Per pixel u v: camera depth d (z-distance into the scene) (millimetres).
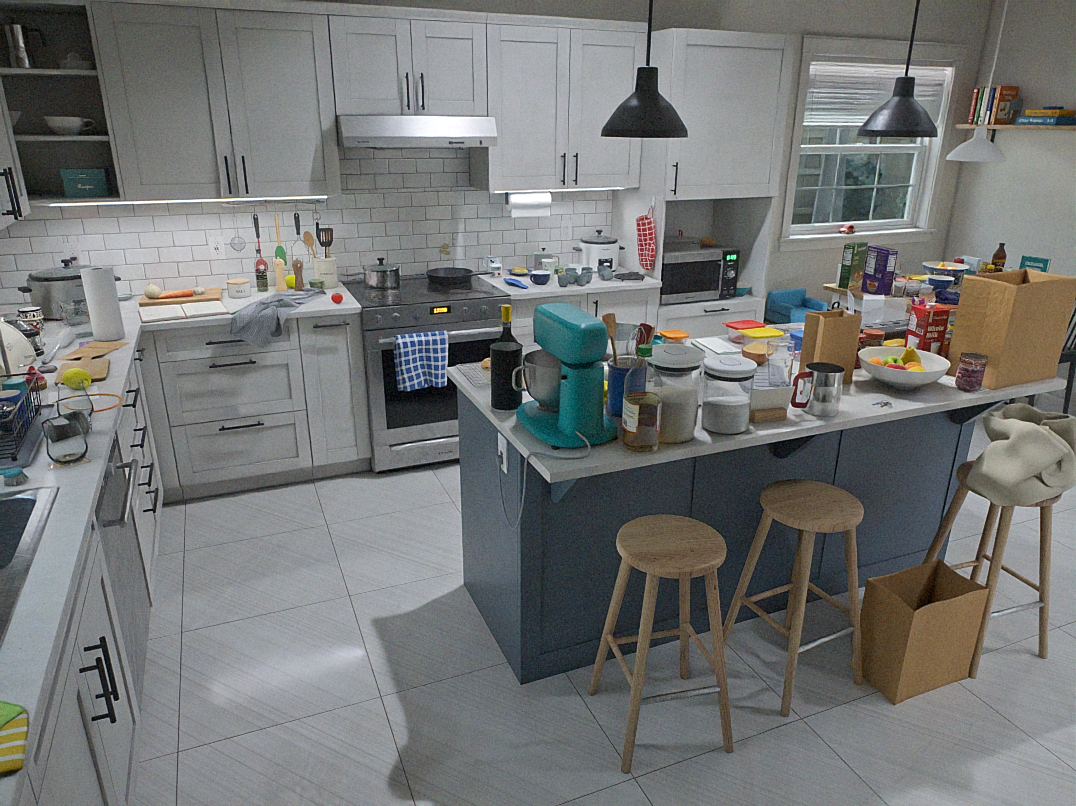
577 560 2465
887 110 2558
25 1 3033
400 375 3779
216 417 3580
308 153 3627
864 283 4816
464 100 3828
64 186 3350
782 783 2172
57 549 1596
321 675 2574
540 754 2263
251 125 3494
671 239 4914
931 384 2645
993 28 5339
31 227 3556
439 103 3778
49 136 3216
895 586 2572
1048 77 5039
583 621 2562
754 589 2844
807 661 2662
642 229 4227
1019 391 2608
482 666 2623
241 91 3427
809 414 2365
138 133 3333
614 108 4152
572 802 2105
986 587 2469
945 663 2525
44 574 1510
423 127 3662
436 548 3336
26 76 3357
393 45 3617
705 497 2586
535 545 2371
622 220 4591
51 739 1334
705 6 4506
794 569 2676
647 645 2116
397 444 3924
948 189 5737
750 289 4722
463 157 4234
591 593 2535
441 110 3793
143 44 3236
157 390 3439
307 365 3667
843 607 2519
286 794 2122
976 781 2184
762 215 4529
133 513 2602
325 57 3514
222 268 3936
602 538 2476
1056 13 4941
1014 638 2791
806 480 2531
